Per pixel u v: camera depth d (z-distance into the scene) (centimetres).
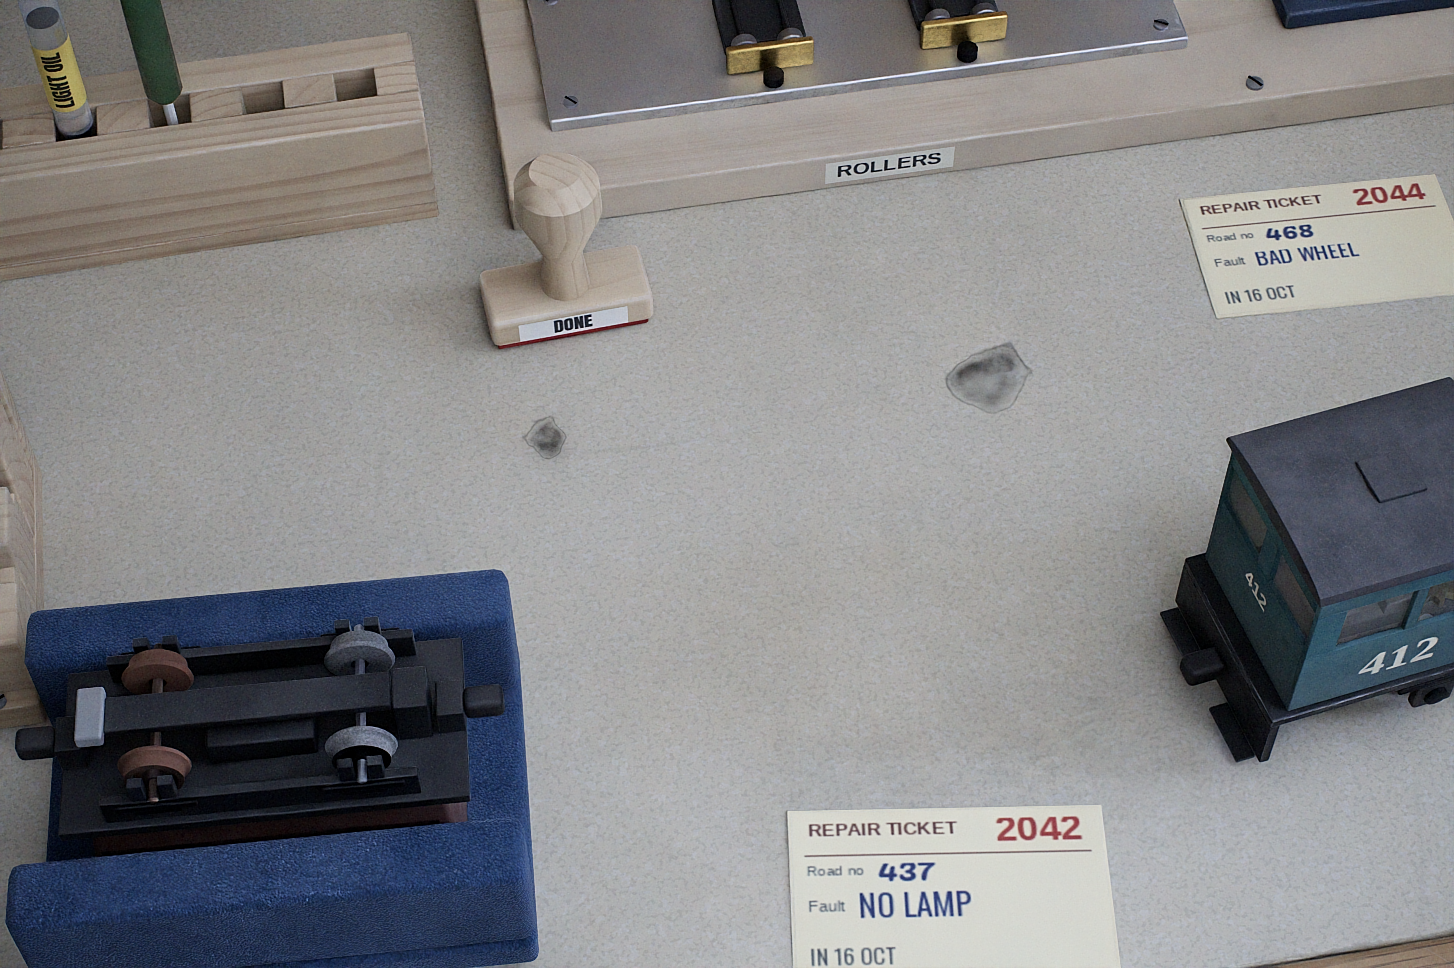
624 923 77.2
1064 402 89.2
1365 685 77.9
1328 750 80.6
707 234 94.1
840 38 96.9
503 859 72.2
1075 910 77.2
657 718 81.5
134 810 72.1
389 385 89.9
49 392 89.8
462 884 72.0
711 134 94.7
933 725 81.3
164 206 91.5
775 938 76.8
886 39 96.8
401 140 91.1
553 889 77.9
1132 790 79.8
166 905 71.5
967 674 82.4
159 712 72.9
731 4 96.9
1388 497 73.9
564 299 89.9
